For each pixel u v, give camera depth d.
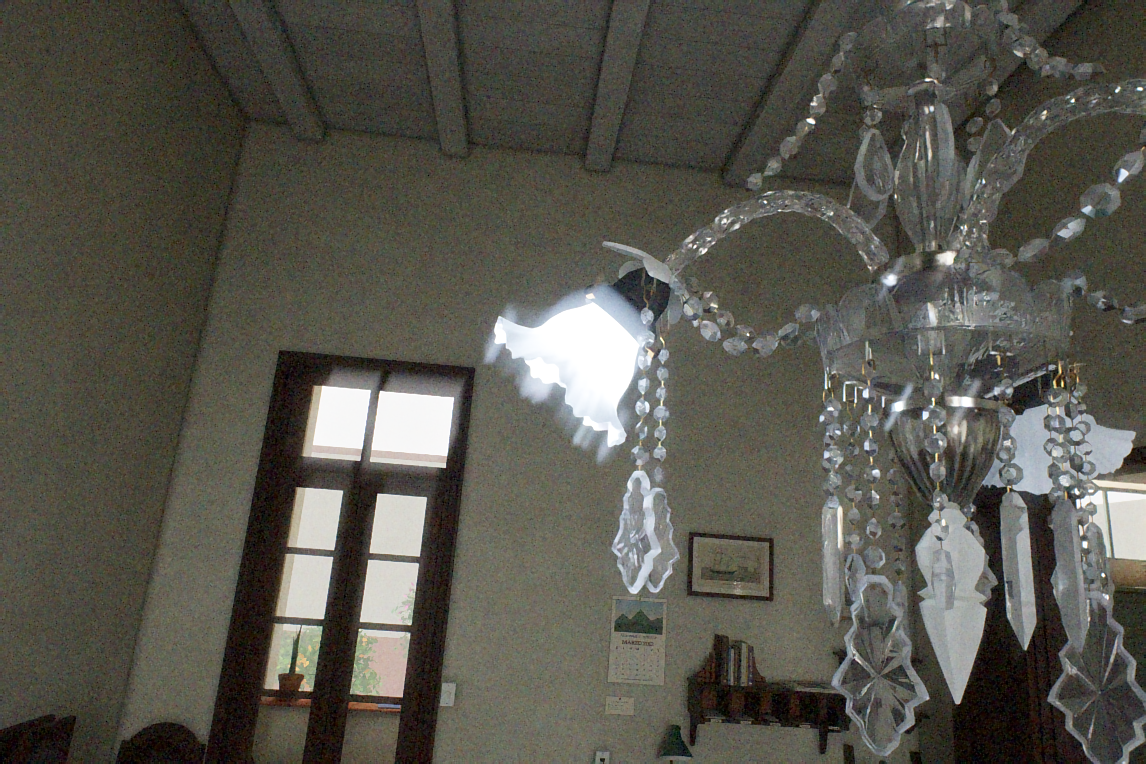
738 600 4.070
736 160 4.423
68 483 3.091
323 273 4.347
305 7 3.583
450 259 4.433
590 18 3.517
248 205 4.415
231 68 4.079
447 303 4.362
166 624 3.809
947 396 0.504
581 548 4.072
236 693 3.753
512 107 4.239
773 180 4.744
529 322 4.374
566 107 4.203
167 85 3.593
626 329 0.586
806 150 4.443
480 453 4.157
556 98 4.129
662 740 3.860
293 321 4.261
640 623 3.993
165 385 3.841
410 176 4.547
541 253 4.490
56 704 3.146
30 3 2.620
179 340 3.949
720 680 3.767
